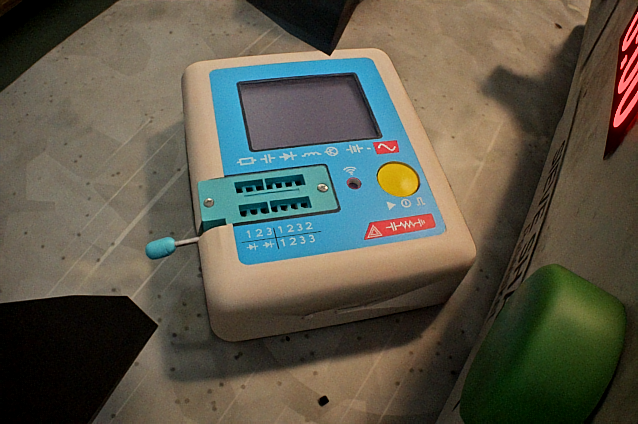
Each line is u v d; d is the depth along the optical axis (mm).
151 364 133
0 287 138
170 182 167
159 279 148
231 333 133
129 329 97
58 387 73
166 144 175
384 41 219
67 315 88
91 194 161
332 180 139
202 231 134
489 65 220
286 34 215
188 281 148
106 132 176
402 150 148
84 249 150
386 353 142
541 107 208
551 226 114
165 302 144
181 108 185
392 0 239
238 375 135
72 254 148
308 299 125
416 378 139
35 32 1510
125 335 94
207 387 132
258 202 133
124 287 145
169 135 178
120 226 156
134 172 167
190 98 153
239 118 148
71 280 143
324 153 144
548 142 197
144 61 198
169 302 144
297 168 140
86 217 156
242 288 120
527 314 51
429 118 195
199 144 142
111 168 167
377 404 134
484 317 151
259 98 157
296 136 150
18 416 63
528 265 118
